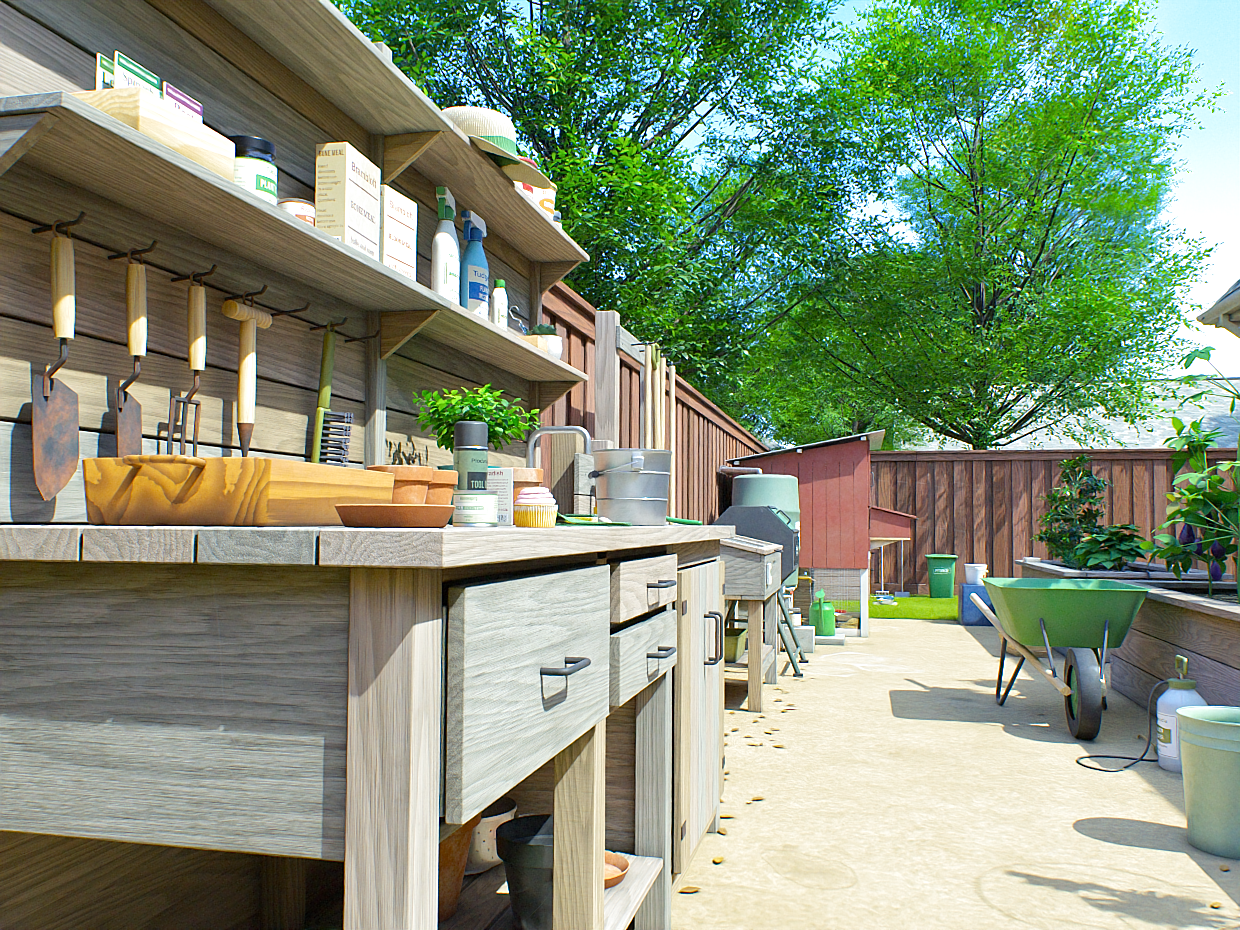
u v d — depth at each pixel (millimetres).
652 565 1996
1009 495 12839
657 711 2263
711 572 2784
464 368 2720
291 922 1789
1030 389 13960
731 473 8832
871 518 8359
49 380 1290
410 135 2190
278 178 1854
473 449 1976
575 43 10930
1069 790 3541
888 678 6084
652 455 2436
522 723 1229
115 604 1078
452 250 2333
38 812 1088
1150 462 12490
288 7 1659
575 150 10902
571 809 1662
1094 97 12374
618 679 1730
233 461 1186
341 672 1016
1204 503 5253
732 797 3424
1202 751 2877
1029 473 12800
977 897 2520
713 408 8091
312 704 1021
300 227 1581
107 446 1431
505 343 2567
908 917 2389
